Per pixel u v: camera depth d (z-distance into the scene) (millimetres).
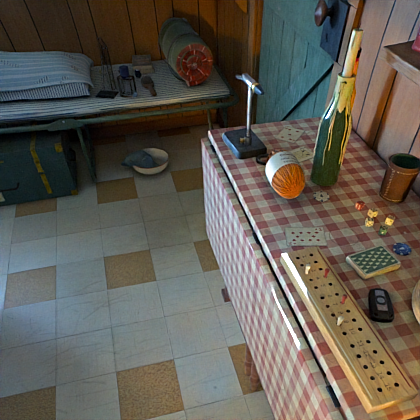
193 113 2642
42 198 2143
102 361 1495
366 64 1028
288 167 862
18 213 2074
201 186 2238
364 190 943
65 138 2146
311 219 872
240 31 1913
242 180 968
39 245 1913
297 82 1437
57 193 2145
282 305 744
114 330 1589
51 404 1382
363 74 1048
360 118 1105
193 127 2686
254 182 963
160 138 2587
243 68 1984
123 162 2281
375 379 590
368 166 1012
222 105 1993
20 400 1390
